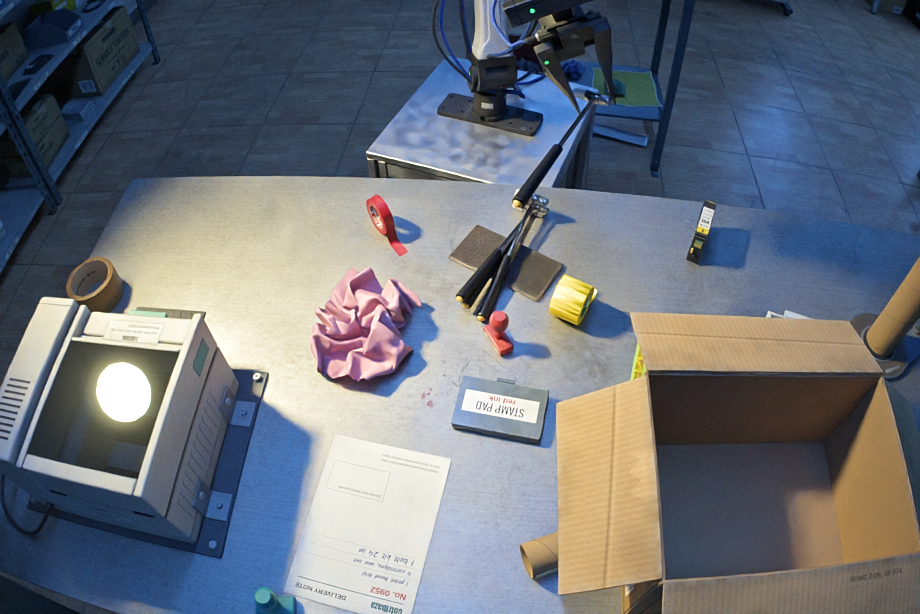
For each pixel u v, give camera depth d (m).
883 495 0.606
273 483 0.762
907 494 0.557
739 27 3.073
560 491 0.639
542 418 0.795
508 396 0.813
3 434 0.600
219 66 2.855
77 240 2.197
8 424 0.607
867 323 0.878
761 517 0.719
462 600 0.681
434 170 1.142
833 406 0.694
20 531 0.692
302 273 0.952
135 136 2.560
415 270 0.951
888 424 0.612
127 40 2.662
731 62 2.835
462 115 1.214
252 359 0.866
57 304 0.707
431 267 0.954
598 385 0.837
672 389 0.670
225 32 3.071
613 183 2.291
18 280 2.092
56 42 2.181
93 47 2.410
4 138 2.083
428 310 0.909
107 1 2.397
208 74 2.818
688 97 2.631
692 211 1.020
